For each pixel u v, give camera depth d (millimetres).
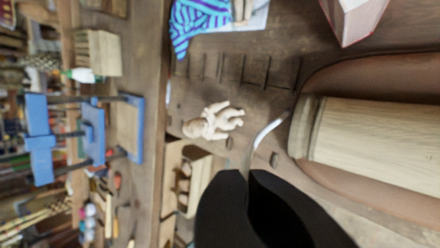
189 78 499
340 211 981
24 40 2087
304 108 212
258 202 111
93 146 567
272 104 365
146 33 564
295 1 320
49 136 475
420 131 160
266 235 107
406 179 171
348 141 185
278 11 339
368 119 180
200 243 64
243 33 386
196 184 1184
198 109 491
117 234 861
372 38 266
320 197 330
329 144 196
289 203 87
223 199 89
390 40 256
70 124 1009
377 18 217
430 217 210
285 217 89
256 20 365
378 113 180
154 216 687
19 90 5290
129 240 806
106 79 773
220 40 424
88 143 550
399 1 249
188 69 497
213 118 314
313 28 308
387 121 173
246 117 404
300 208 84
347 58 260
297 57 321
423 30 239
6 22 838
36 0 1455
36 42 1063
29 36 1926
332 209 1003
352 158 188
